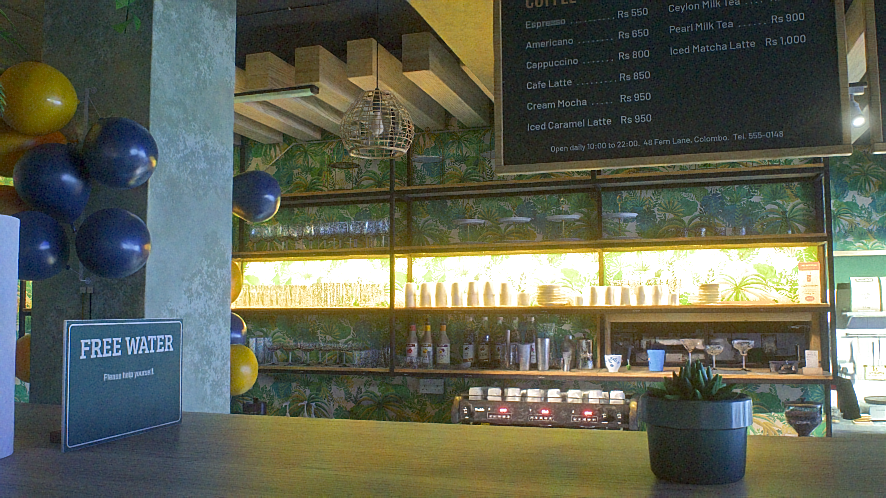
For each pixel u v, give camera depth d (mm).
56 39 2391
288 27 3816
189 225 2425
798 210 4017
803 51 1605
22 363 2583
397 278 4694
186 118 2423
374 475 629
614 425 3808
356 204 4793
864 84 3327
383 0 3491
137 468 655
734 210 4117
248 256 4652
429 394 4580
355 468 657
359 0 3488
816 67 1595
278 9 3582
